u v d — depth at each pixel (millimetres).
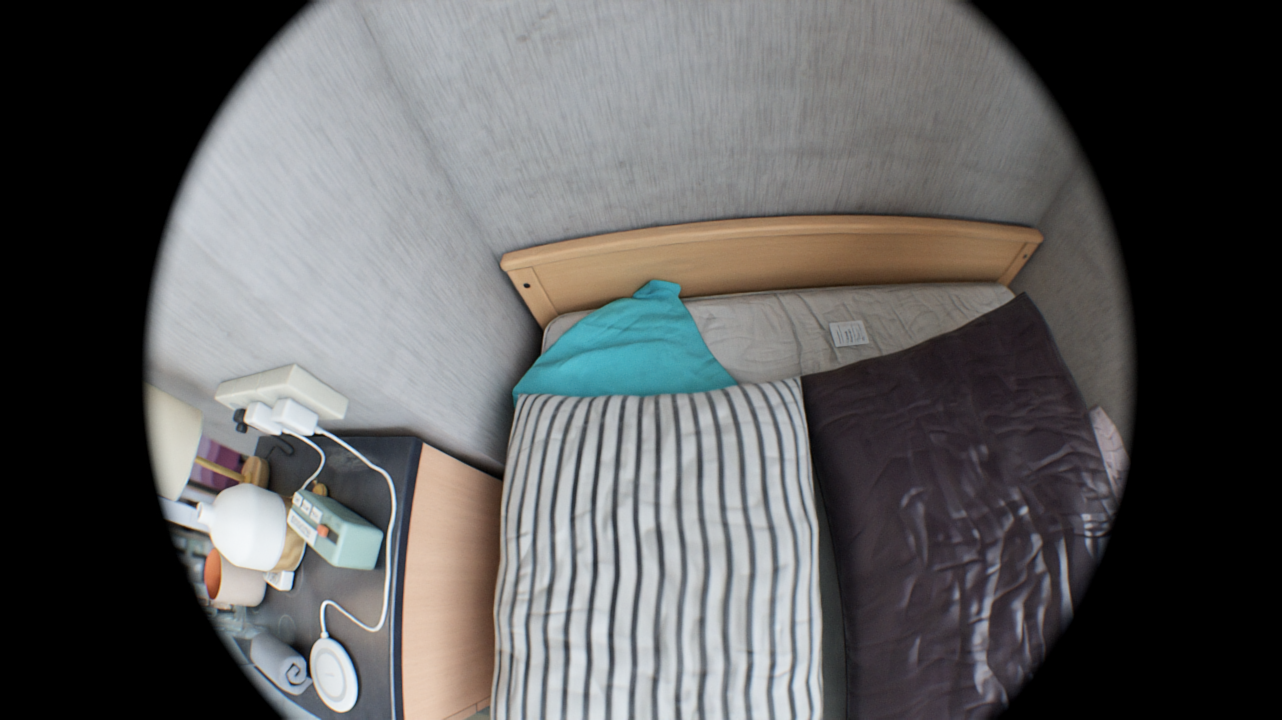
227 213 133
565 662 260
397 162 321
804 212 504
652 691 242
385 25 221
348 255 265
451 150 392
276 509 287
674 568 303
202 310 166
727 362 524
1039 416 222
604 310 583
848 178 438
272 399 268
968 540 232
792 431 355
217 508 217
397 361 336
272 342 221
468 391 473
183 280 133
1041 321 254
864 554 298
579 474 358
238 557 219
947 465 272
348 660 233
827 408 387
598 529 328
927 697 182
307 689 214
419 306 378
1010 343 270
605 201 494
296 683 198
